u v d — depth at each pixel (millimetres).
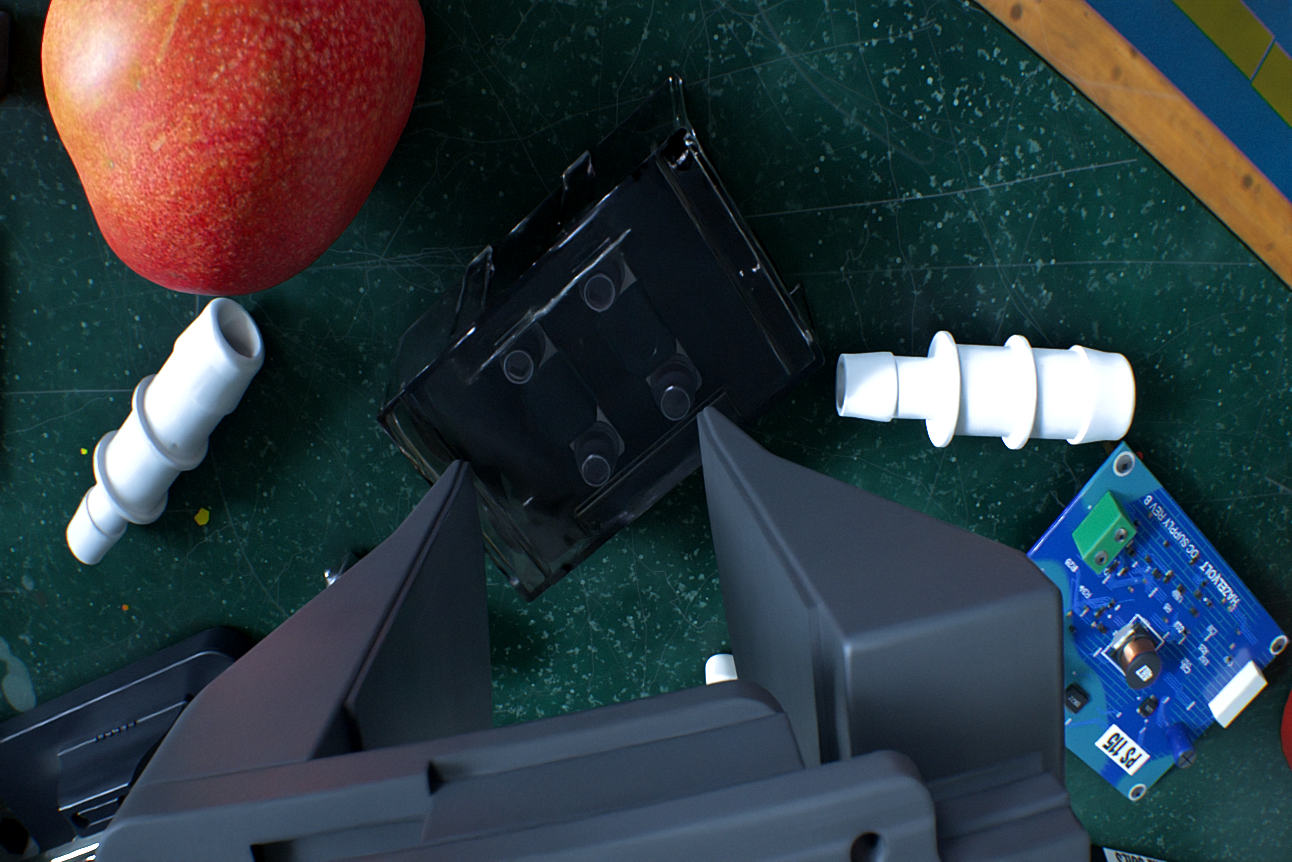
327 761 83
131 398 283
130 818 79
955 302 276
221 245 191
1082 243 269
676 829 68
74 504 299
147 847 79
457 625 137
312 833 80
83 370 279
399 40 207
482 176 259
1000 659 87
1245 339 282
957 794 78
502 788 79
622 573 313
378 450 293
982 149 257
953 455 297
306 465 294
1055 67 249
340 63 191
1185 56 1024
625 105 252
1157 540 301
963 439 295
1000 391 264
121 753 310
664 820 69
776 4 241
